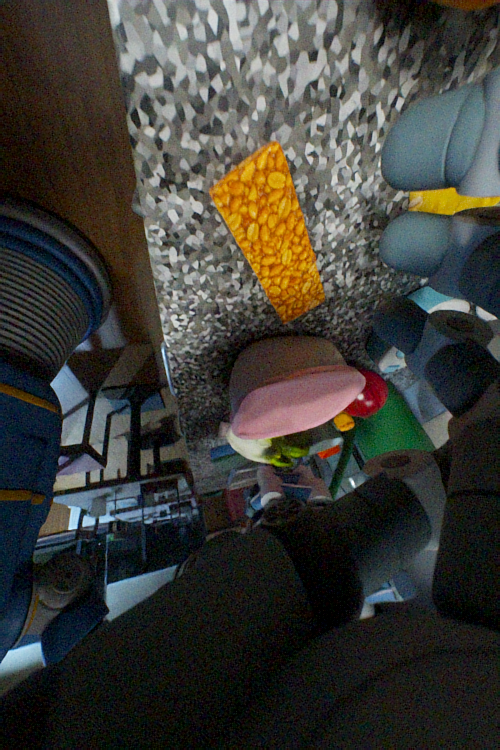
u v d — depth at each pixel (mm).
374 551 63
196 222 129
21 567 416
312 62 87
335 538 64
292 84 91
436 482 76
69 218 747
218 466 484
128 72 78
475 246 66
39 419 523
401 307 100
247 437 262
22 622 369
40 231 652
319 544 61
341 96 97
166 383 1685
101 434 2062
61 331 678
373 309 235
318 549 60
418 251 81
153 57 76
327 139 110
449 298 204
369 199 141
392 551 63
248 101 93
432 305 207
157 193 112
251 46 80
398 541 65
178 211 122
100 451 2356
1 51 450
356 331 260
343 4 76
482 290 64
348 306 222
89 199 721
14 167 607
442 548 51
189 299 171
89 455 1342
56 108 543
